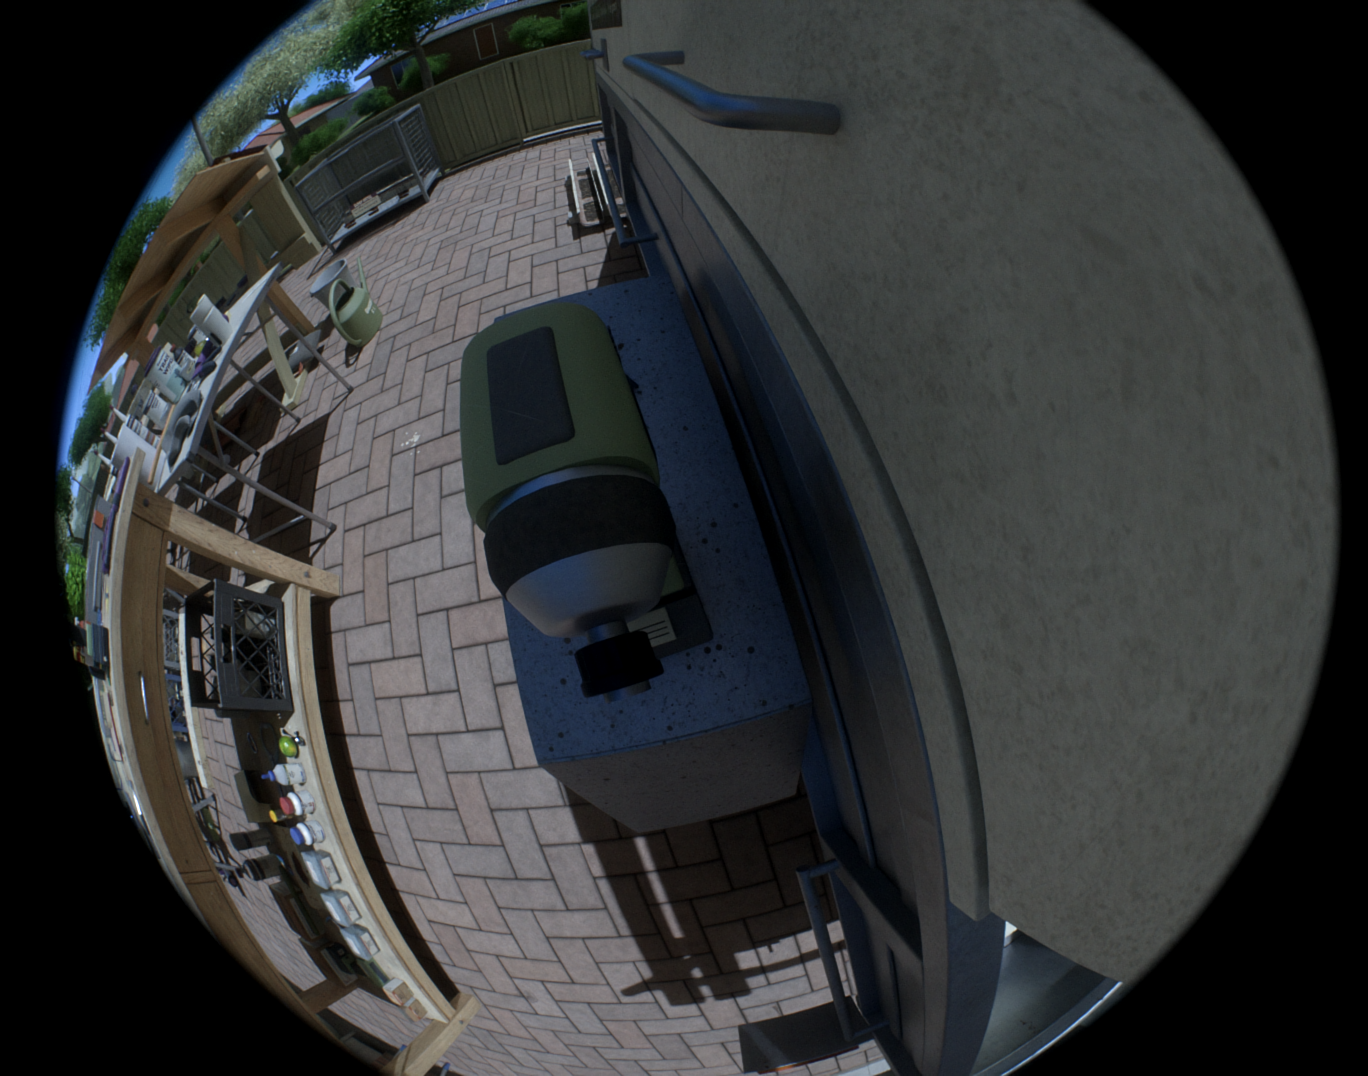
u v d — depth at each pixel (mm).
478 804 775
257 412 1224
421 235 1658
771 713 278
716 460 347
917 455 107
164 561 270
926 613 120
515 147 2165
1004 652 81
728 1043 432
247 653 649
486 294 1380
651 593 110
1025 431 64
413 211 1833
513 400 103
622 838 771
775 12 57
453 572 991
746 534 325
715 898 704
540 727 271
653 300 417
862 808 271
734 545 322
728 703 280
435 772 795
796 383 184
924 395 96
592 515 96
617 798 328
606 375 115
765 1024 248
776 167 121
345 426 1173
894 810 199
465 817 757
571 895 693
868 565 156
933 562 110
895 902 184
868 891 214
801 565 335
